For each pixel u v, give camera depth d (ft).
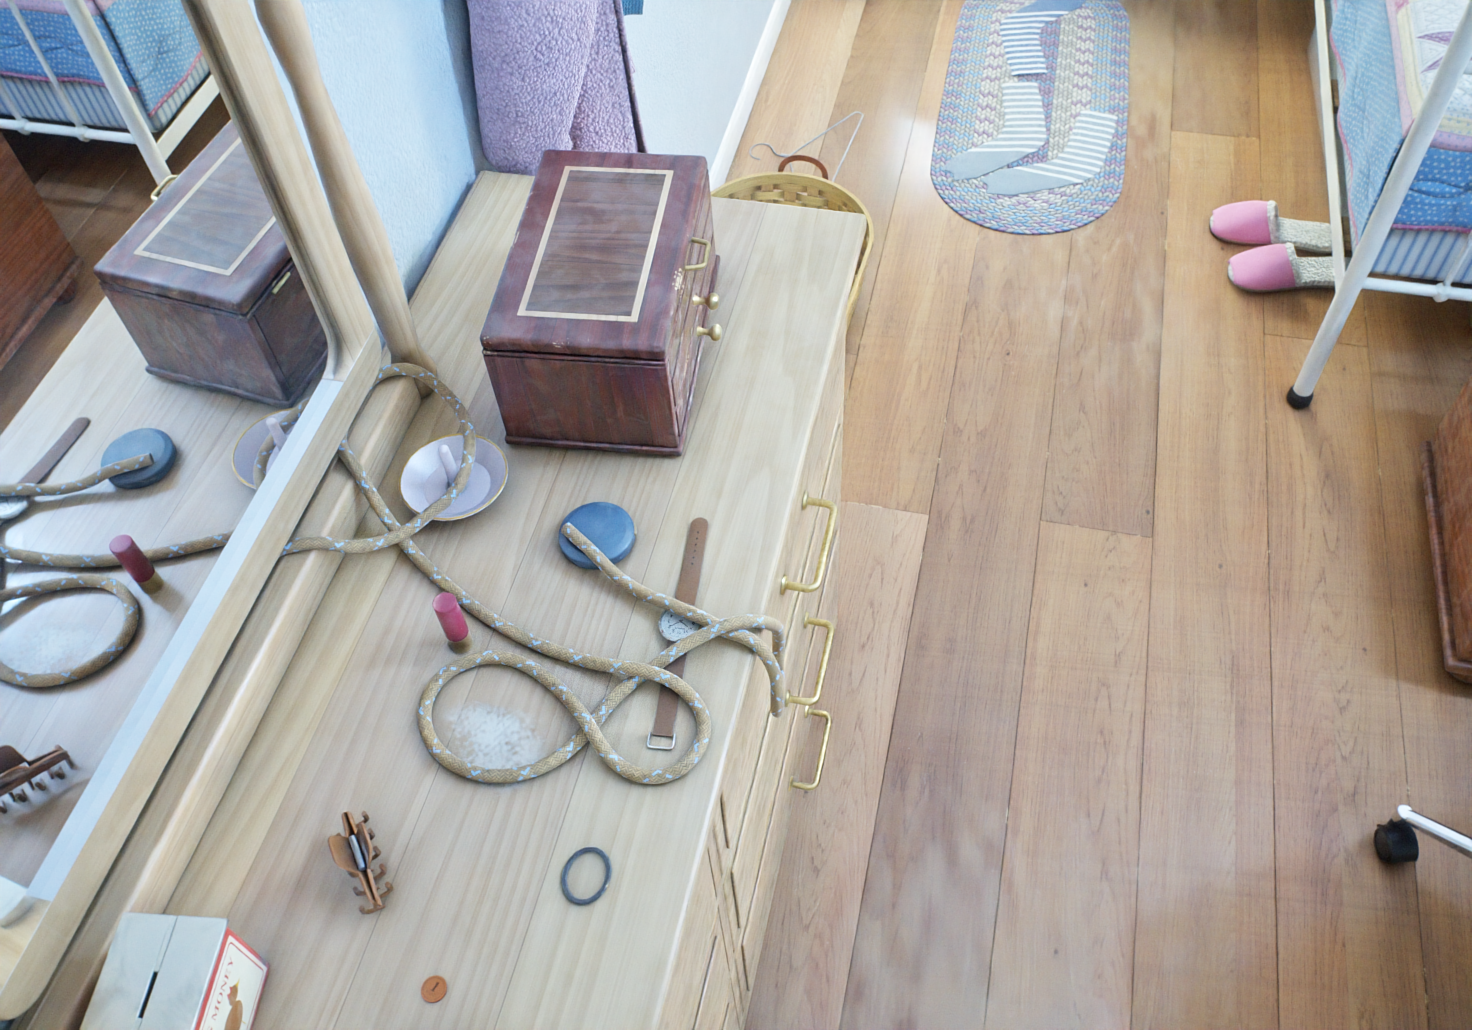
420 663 3.566
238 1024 2.900
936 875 5.978
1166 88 9.570
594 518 3.779
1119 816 6.108
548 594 3.686
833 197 8.040
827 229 4.592
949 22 10.243
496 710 3.463
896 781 6.277
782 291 4.407
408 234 4.516
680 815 3.251
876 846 6.079
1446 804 6.065
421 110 4.466
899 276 8.472
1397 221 6.661
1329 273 8.190
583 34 4.570
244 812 3.317
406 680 3.534
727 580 3.684
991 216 8.768
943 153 9.212
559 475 3.955
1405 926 5.726
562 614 3.641
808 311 4.341
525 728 3.425
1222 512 7.166
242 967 2.911
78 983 2.903
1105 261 8.459
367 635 3.631
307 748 3.421
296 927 3.123
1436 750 6.234
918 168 9.145
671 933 3.068
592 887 3.147
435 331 4.373
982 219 8.754
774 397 4.108
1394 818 5.800
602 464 3.974
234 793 3.351
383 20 4.110
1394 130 6.538
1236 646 6.641
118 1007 2.721
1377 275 8.249
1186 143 9.161
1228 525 7.110
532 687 3.501
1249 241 8.434
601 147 5.090
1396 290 6.795
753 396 4.116
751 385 4.145
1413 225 6.662
